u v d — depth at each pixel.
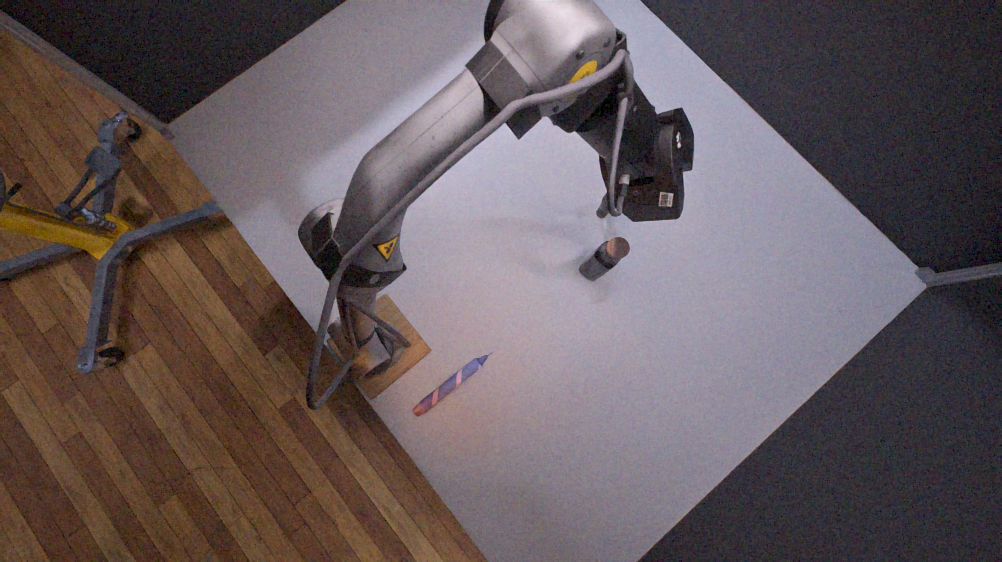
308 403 0.329
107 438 1.442
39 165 1.612
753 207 0.780
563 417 0.719
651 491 0.698
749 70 0.767
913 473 0.479
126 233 1.460
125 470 1.424
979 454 0.447
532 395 0.726
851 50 0.619
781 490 0.593
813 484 0.563
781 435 0.691
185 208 1.579
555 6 0.206
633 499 0.696
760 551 0.534
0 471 1.427
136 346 1.494
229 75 0.821
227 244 1.554
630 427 0.716
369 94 0.825
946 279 0.720
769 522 0.561
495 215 0.781
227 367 1.479
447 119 0.230
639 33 0.843
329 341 0.730
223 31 0.748
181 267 1.541
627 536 0.687
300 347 1.488
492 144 0.805
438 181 0.793
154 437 1.441
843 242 0.767
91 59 0.651
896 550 0.424
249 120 0.817
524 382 0.730
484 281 0.760
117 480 1.419
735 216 0.777
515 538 0.688
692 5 0.773
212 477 1.418
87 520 1.398
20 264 1.445
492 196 0.788
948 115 0.580
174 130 0.815
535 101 0.219
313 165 0.801
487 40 0.242
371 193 0.239
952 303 0.672
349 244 0.259
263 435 1.439
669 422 0.717
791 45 0.681
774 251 0.766
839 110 0.688
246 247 1.552
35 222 1.223
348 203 0.245
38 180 1.602
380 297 0.743
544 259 0.766
